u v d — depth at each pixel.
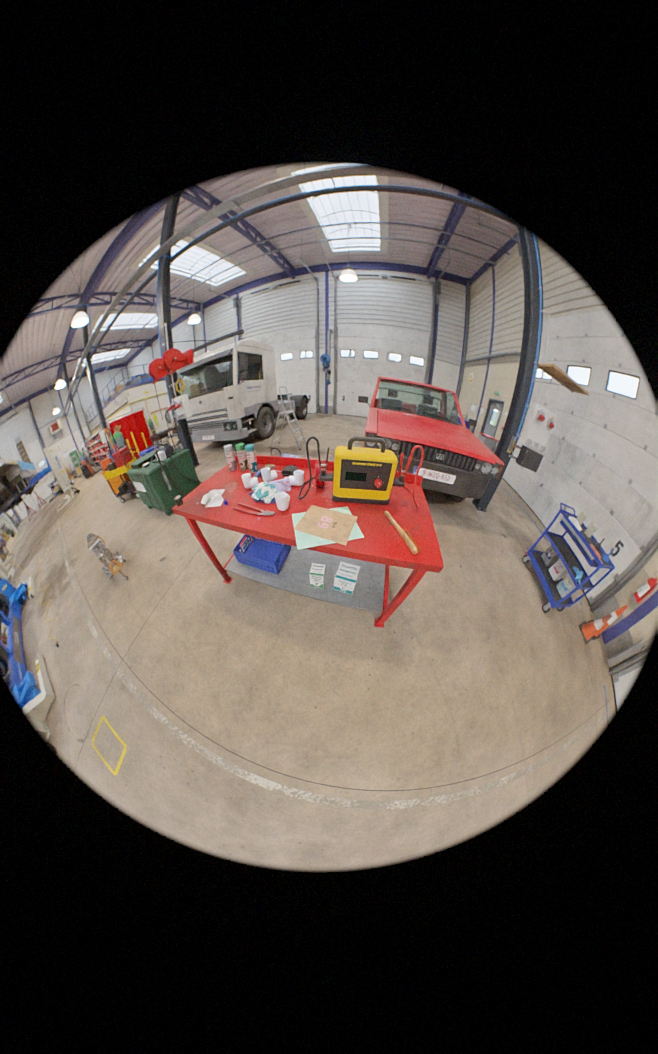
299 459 1.245
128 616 1.057
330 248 2.232
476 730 0.434
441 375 5.684
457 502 2.444
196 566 1.635
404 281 3.217
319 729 0.667
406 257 2.090
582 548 0.605
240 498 0.989
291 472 1.131
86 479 4.691
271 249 2.005
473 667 0.830
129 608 1.123
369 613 1.327
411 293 3.550
